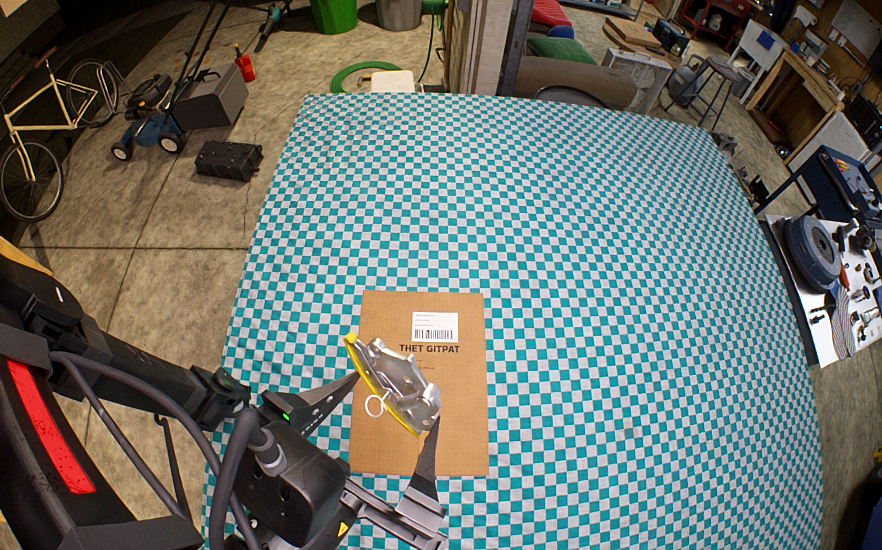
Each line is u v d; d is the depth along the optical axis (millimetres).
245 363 499
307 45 2687
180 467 1063
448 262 605
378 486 418
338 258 603
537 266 604
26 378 95
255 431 89
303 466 117
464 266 601
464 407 477
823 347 525
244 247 1620
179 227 1674
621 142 794
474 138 770
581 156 756
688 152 799
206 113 1860
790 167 2126
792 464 373
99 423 1089
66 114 1728
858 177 948
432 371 504
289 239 621
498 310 561
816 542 252
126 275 1505
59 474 72
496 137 775
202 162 1789
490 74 1323
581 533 375
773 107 2490
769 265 615
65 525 55
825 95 1563
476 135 776
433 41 2706
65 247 1577
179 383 293
